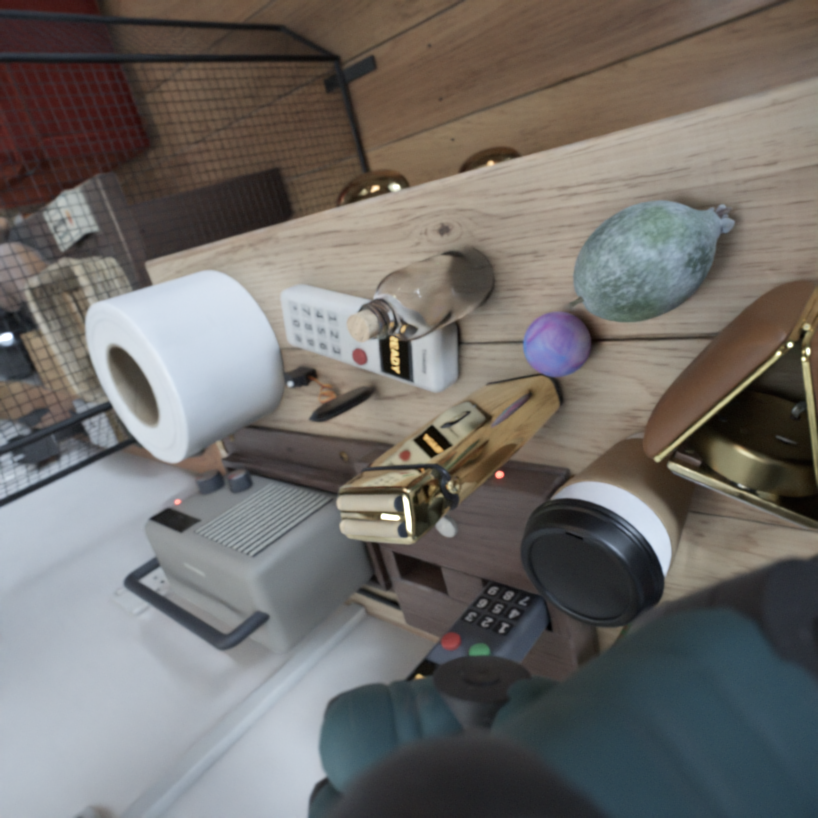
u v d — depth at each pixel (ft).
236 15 3.492
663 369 0.974
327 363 1.568
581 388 1.093
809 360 0.611
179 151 4.478
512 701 0.243
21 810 1.639
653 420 0.776
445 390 1.326
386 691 0.259
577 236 0.970
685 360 0.943
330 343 1.382
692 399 0.717
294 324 1.442
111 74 4.207
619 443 1.006
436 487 0.848
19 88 3.812
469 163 2.222
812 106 0.706
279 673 1.820
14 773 1.772
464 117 2.861
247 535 1.568
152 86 4.328
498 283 1.111
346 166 3.220
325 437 1.700
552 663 1.312
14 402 6.440
